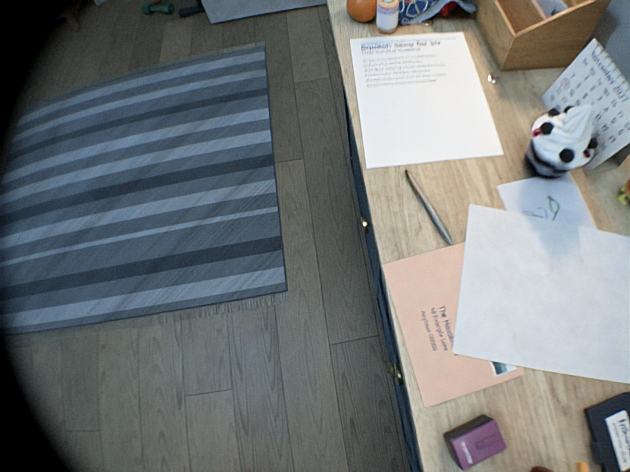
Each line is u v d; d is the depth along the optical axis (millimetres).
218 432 1076
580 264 453
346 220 1343
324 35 1706
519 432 382
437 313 430
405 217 478
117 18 1819
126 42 1731
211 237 1312
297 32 1716
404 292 439
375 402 1115
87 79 1639
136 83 1604
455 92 555
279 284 1248
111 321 1197
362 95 552
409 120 535
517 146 520
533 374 405
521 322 426
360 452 1061
